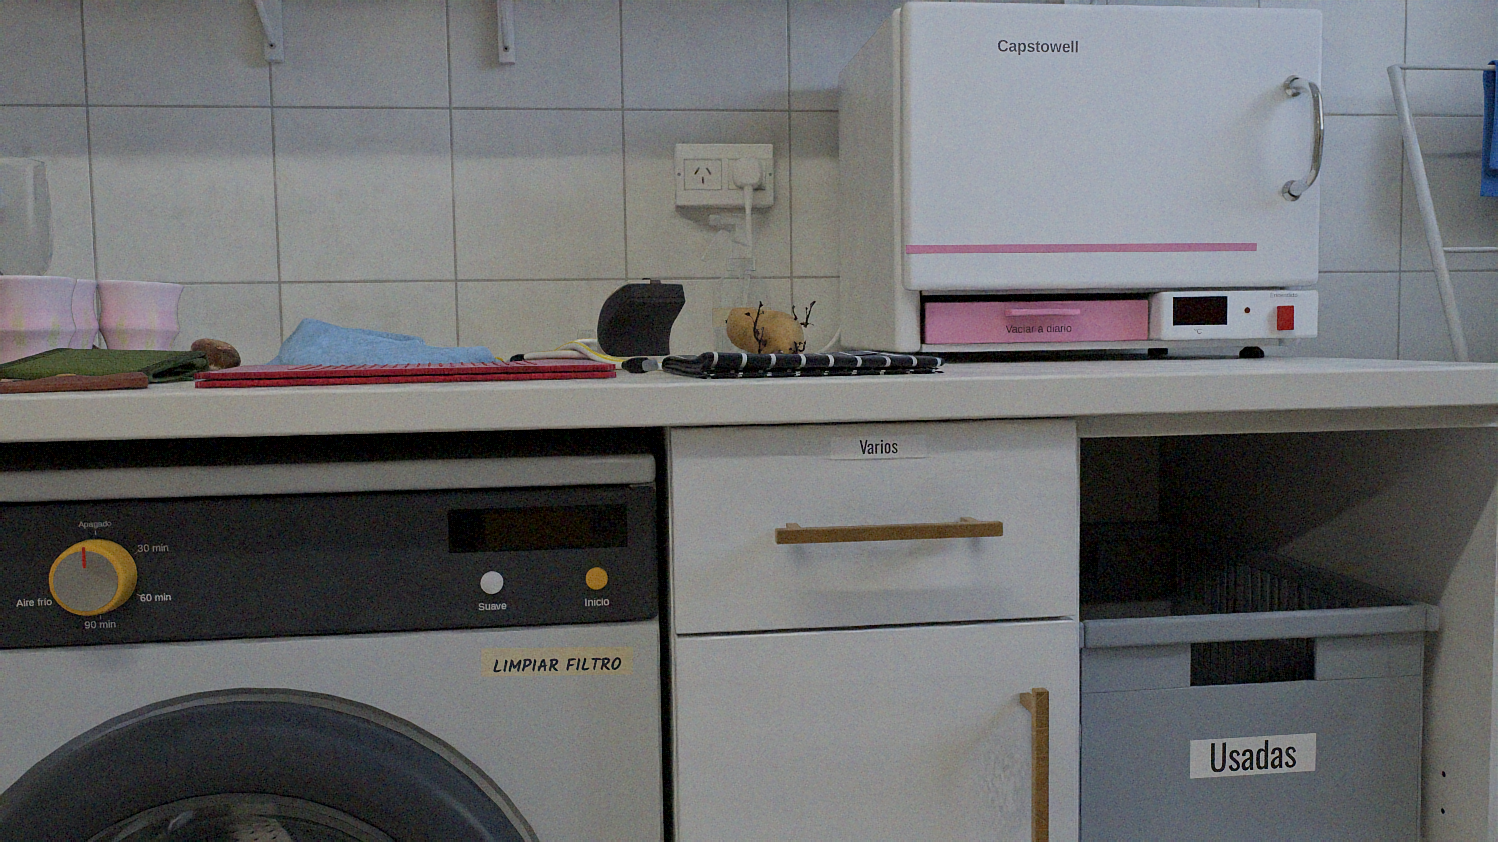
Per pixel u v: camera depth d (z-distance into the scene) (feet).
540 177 4.554
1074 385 2.759
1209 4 4.829
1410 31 4.942
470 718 2.815
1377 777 3.237
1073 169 3.645
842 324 4.568
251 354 4.469
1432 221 4.408
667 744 3.181
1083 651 3.109
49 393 2.590
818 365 2.874
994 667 2.834
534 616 2.804
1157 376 2.783
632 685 2.857
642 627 2.850
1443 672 3.251
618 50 4.557
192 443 3.309
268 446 3.179
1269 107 3.708
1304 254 3.755
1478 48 4.983
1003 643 2.832
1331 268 4.971
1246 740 3.180
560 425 2.622
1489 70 4.655
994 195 3.621
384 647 2.779
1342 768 3.222
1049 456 2.815
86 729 2.711
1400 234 4.998
